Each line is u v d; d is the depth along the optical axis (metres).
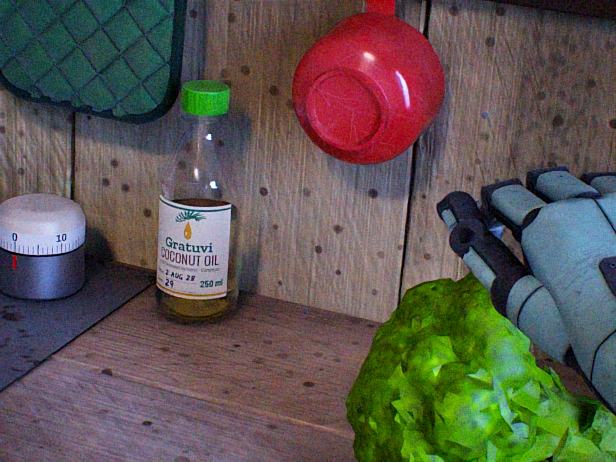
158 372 0.987
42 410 0.928
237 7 1.062
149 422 0.923
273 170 1.090
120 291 1.102
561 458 0.812
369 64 0.956
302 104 0.988
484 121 1.014
